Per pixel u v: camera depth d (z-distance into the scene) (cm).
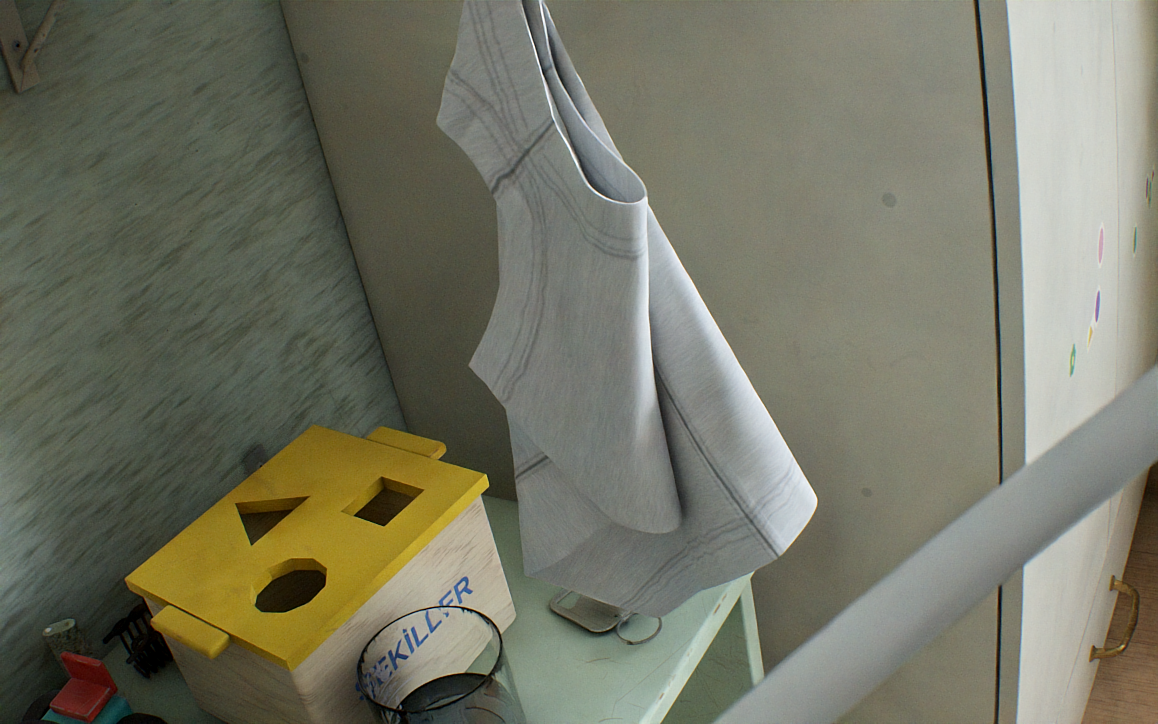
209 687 77.4
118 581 89.4
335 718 70.4
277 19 97.3
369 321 111.1
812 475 95.3
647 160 87.7
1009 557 10.3
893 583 10.4
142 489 90.8
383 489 83.4
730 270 89.2
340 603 69.6
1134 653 160.7
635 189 50.0
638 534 69.7
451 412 112.5
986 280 79.0
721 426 54.8
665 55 82.5
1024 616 92.8
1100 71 102.2
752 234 86.6
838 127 78.8
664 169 87.4
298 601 86.4
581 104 51.7
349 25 94.7
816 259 85.0
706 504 56.5
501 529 91.5
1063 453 10.4
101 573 88.0
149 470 91.2
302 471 81.9
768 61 78.8
